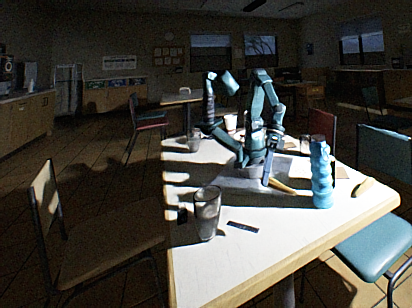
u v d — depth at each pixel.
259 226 0.652
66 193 2.183
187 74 7.162
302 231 0.625
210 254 0.565
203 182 0.909
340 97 6.586
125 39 6.576
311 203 0.743
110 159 2.945
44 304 1.152
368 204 0.724
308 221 0.662
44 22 5.411
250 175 0.889
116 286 1.228
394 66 5.138
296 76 9.045
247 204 0.755
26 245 1.552
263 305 1.096
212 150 1.238
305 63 8.765
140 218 1.141
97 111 5.606
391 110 4.764
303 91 6.948
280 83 4.559
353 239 0.942
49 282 0.809
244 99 7.084
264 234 0.621
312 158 0.745
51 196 0.980
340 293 1.133
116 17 6.538
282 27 9.207
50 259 1.429
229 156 1.147
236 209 0.732
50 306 1.141
